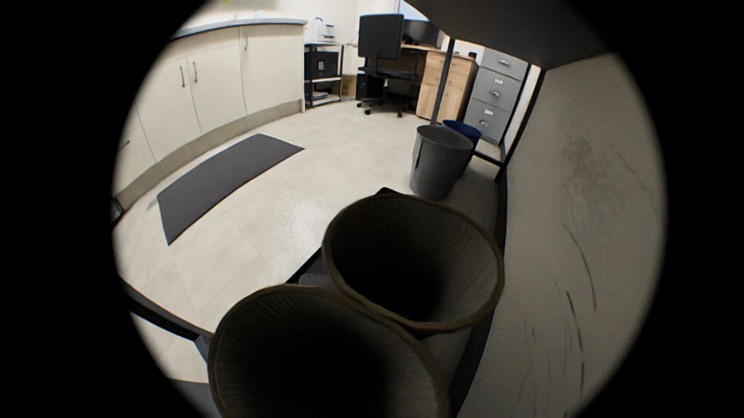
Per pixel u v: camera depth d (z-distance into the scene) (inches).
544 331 7.11
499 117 54.82
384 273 11.41
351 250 8.58
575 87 11.27
